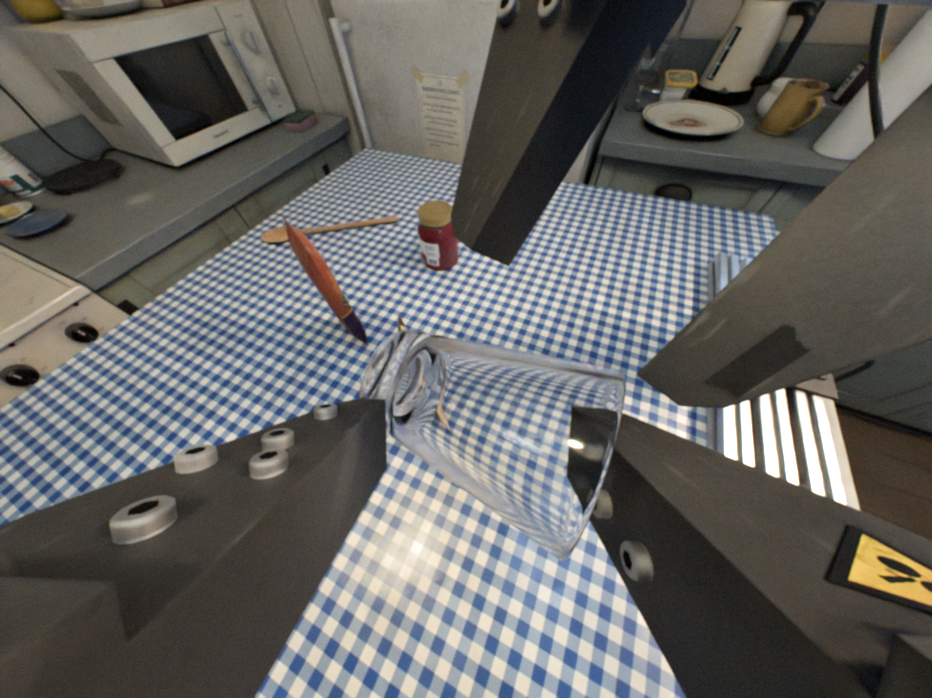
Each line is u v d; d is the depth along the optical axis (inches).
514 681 9.78
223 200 29.69
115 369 17.85
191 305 20.72
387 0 26.93
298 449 2.37
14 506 13.65
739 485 2.00
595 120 3.41
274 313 19.90
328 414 3.04
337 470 2.46
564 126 3.16
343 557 11.94
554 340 17.56
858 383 42.51
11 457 15.00
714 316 2.14
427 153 36.53
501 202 3.32
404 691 9.77
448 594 11.13
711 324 2.15
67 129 33.14
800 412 13.23
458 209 3.63
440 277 21.16
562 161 3.52
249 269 22.68
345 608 11.04
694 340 2.21
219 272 22.65
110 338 19.30
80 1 25.94
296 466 2.11
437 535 12.22
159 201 28.67
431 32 27.32
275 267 22.68
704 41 38.22
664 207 24.79
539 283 20.34
